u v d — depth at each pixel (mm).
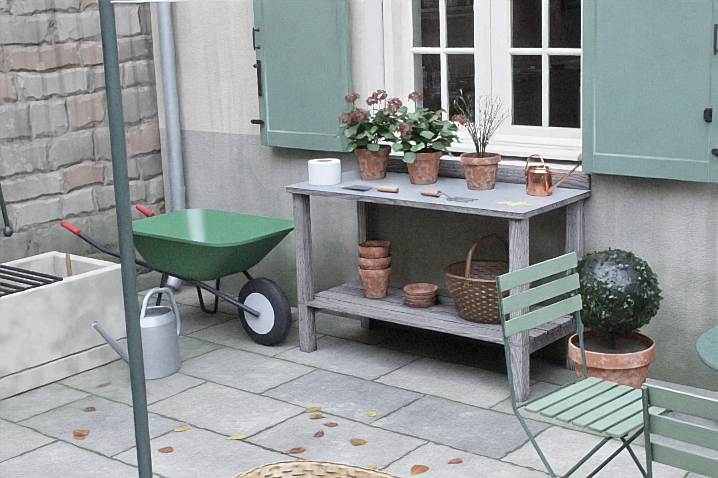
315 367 5335
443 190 5136
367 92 5721
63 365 5290
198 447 4457
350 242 5986
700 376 4866
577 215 4993
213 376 5265
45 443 4555
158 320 5231
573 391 3609
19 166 6059
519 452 4295
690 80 4551
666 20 4568
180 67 6558
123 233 3130
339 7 5610
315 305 5453
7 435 4653
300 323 5541
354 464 4244
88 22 6301
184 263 5637
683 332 4877
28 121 6072
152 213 6474
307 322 5511
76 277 5306
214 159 6524
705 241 4735
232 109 6354
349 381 5130
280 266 6351
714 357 3092
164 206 6873
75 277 5303
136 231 5735
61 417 4828
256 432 4585
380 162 5459
